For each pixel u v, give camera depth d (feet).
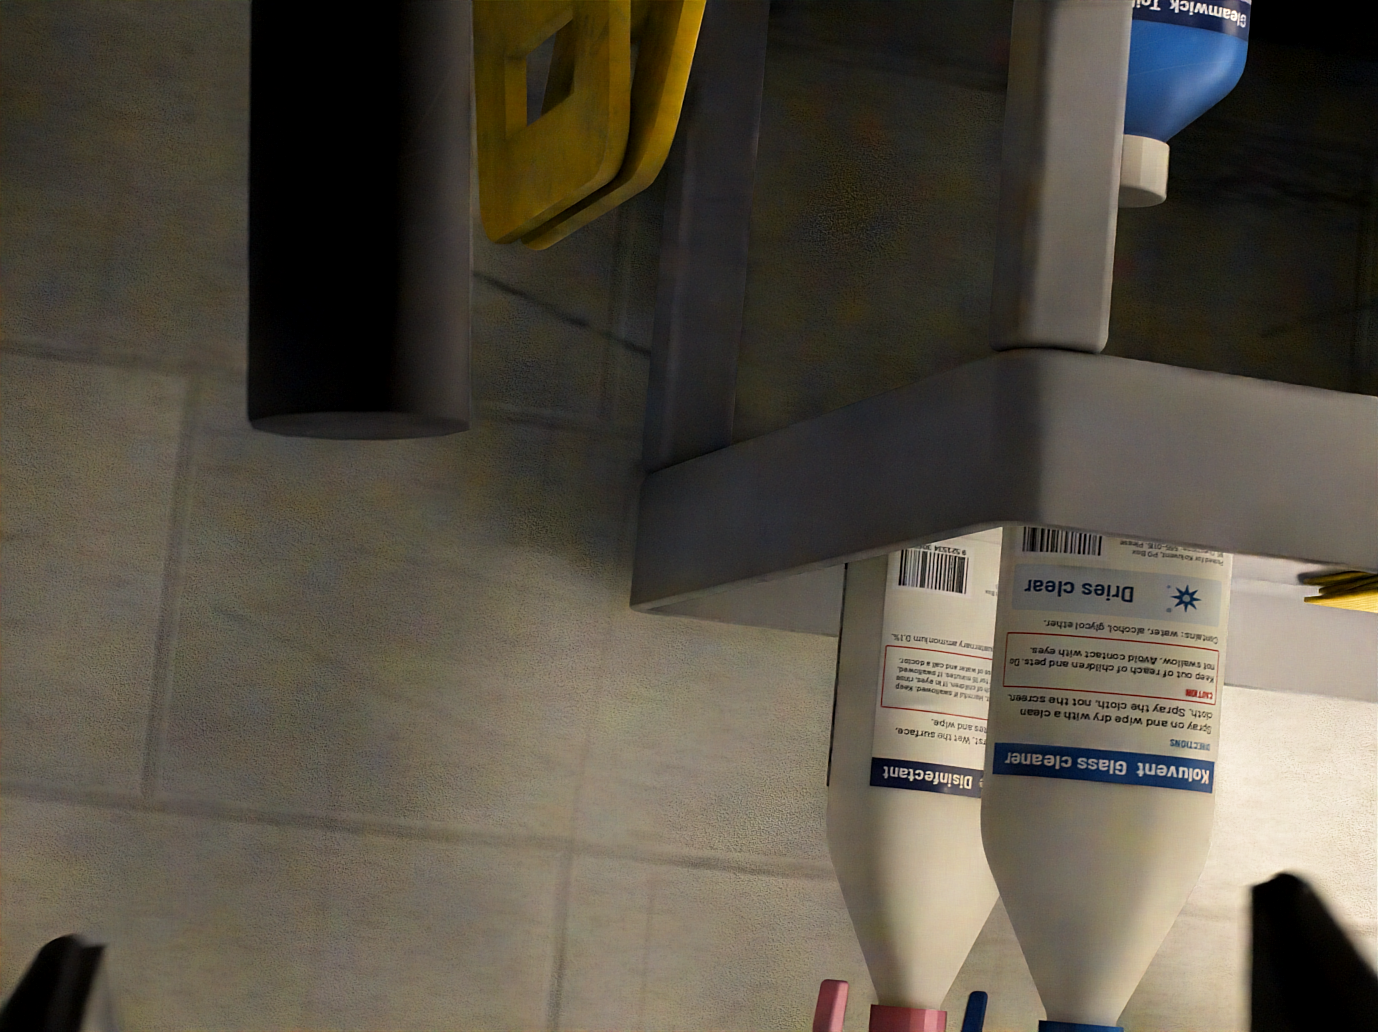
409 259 1.547
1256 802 6.038
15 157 5.480
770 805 5.766
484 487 5.665
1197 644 4.565
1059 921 4.539
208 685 5.498
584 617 5.697
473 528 5.653
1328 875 6.068
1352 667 5.942
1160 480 4.219
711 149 5.564
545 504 5.694
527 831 5.635
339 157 1.545
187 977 5.446
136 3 5.561
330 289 1.539
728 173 5.569
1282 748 6.063
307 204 1.547
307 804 5.529
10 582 5.417
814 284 5.873
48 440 5.455
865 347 5.891
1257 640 5.891
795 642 5.805
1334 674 5.930
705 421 5.520
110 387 5.493
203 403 5.536
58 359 5.472
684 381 5.515
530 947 5.619
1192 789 4.545
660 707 5.723
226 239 5.571
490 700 5.636
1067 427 4.188
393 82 1.550
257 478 5.552
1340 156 6.203
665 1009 5.679
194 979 5.449
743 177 5.577
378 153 1.546
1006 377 4.212
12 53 5.493
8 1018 0.509
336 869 5.534
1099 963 4.538
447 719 5.611
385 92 1.549
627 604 5.721
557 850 5.647
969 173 5.979
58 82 5.511
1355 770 6.102
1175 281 6.081
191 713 5.485
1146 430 4.220
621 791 5.689
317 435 1.611
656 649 5.730
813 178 5.890
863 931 5.110
